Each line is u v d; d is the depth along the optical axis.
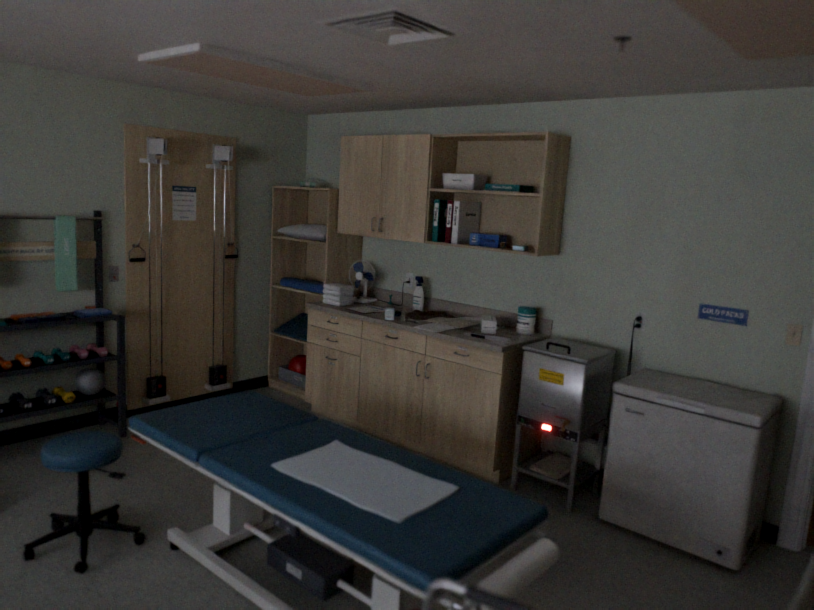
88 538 3.192
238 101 5.108
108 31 2.965
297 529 2.407
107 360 4.307
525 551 2.266
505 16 2.351
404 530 2.238
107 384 4.704
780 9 1.972
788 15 2.025
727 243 3.575
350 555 2.189
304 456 2.800
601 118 3.981
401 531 2.230
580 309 4.184
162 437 2.966
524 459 4.100
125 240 4.631
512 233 4.454
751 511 3.188
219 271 5.253
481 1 2.192
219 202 5.155
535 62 3.078
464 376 4.095
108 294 4.608
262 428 3.112
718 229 3.599
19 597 2.716
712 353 3.677
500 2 2.190
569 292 4.224
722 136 3.545
